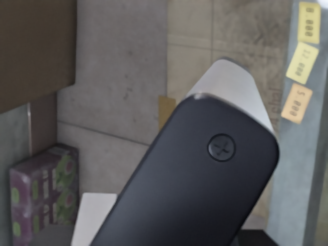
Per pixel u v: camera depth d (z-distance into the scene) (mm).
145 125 1587
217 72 115
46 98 1664
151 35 1503
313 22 360
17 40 1425
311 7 358
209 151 72
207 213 72
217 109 71
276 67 1370
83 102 1661
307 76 371
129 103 1591
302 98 376
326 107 389
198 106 71
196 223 72
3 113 1541
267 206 1479
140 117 1587
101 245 74
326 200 1402
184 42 1461
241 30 1384
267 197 1473
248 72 181
